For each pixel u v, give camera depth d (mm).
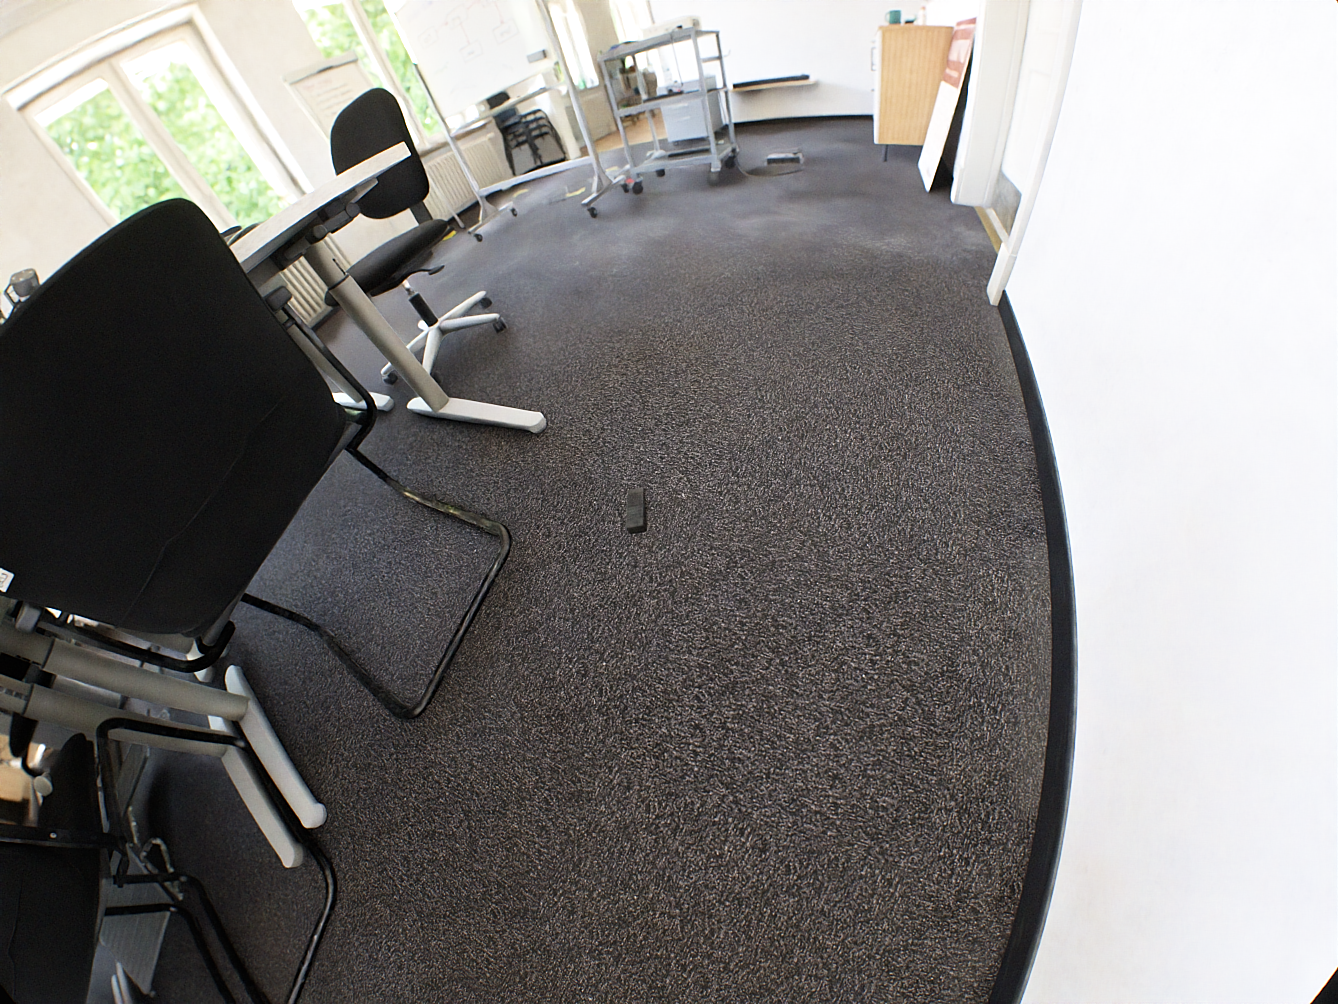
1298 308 115
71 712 306
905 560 613
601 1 4094
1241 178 142
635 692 601
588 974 355
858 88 2533
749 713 543
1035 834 326
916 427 757
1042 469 606
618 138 4553
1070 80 408
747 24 2386
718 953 352
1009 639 489
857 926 335
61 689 623
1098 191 409
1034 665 455
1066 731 359
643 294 1346
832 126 2686
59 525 171
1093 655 364
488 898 438
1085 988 131
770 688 557
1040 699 425
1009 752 403
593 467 908
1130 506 356
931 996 249
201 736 534
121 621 250
